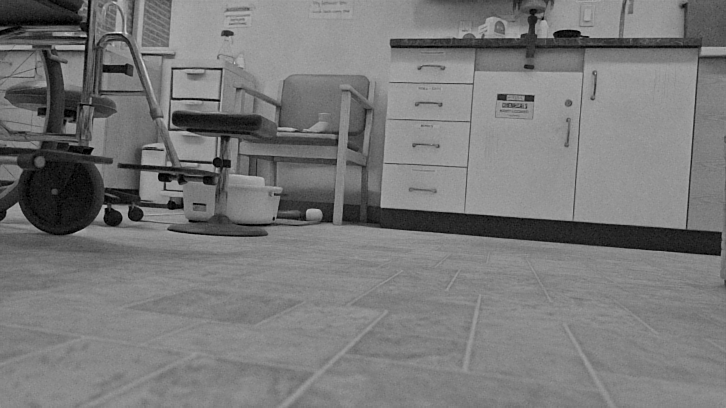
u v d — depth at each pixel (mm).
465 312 676
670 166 2329
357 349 474
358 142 3248
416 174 2588
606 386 419
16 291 616
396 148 2613
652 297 922
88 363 389
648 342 580
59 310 541
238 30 3444
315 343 484
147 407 319
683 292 1017
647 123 2353
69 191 1261
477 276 1042
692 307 843
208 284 748
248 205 2034
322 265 1045
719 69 2290
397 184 2609
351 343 493
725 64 2285
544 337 570
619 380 437
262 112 3398
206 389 355
